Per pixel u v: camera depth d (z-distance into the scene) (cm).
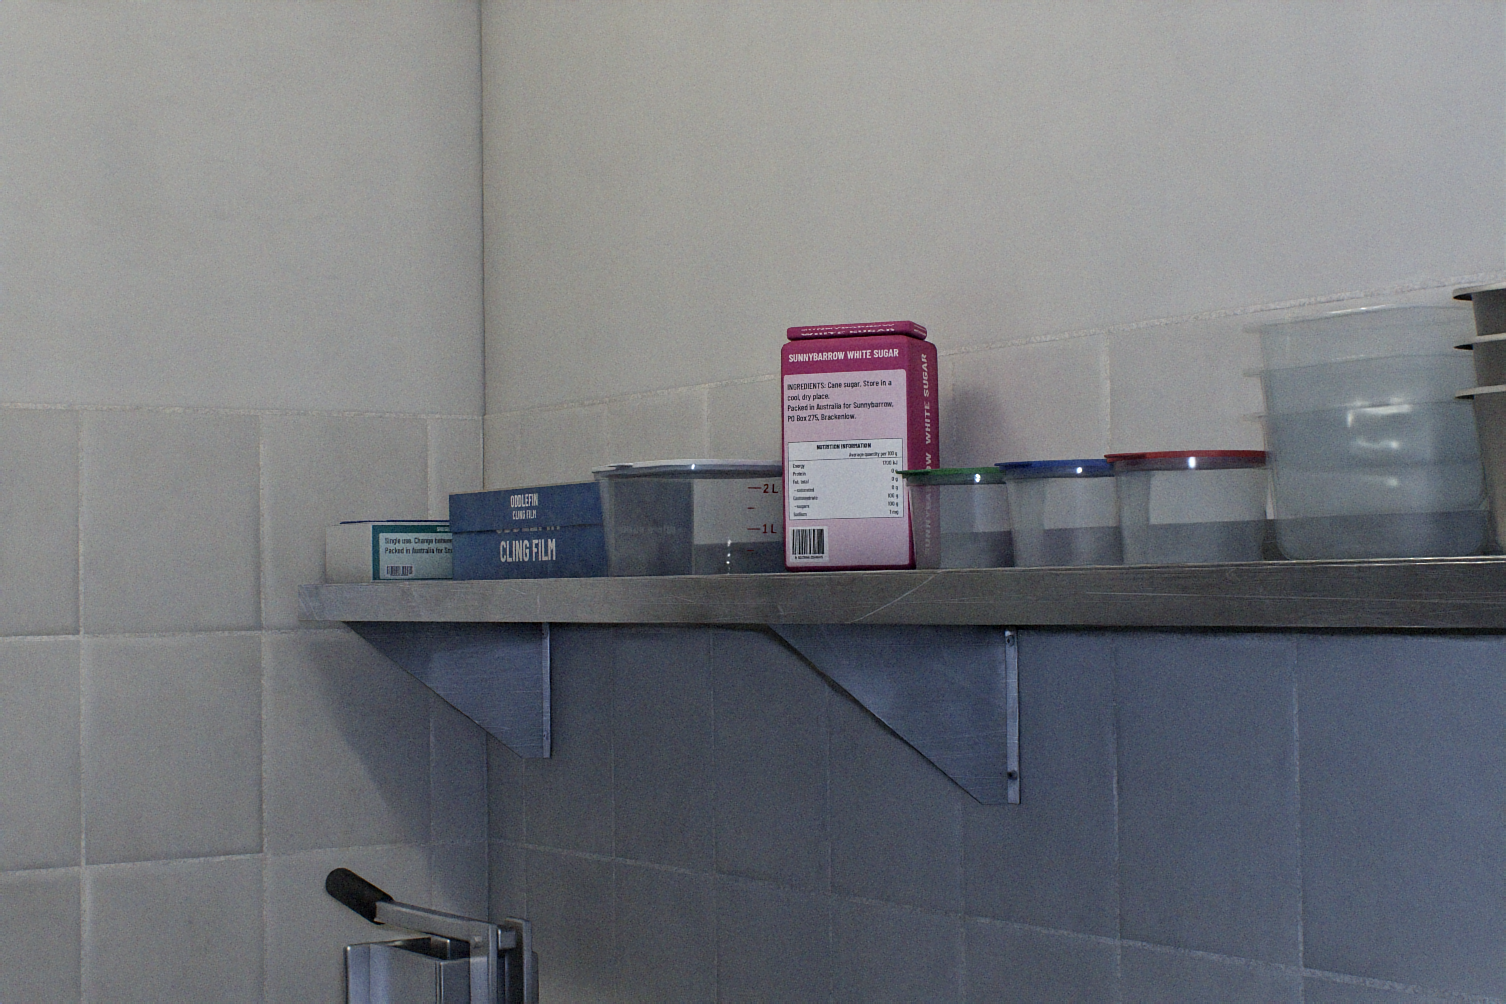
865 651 215.2
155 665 285.7
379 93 303.2
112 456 284.0
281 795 293.1
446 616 254.9
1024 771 221.4
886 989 238.3
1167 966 206.0
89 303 283.6
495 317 306.7
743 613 208.9
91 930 280.8
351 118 301.2
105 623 282.9
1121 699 210.9
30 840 277.6
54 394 281.1
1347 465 189.8
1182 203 205.6
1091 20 215.2
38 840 278.1
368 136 302.3
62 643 280.3
